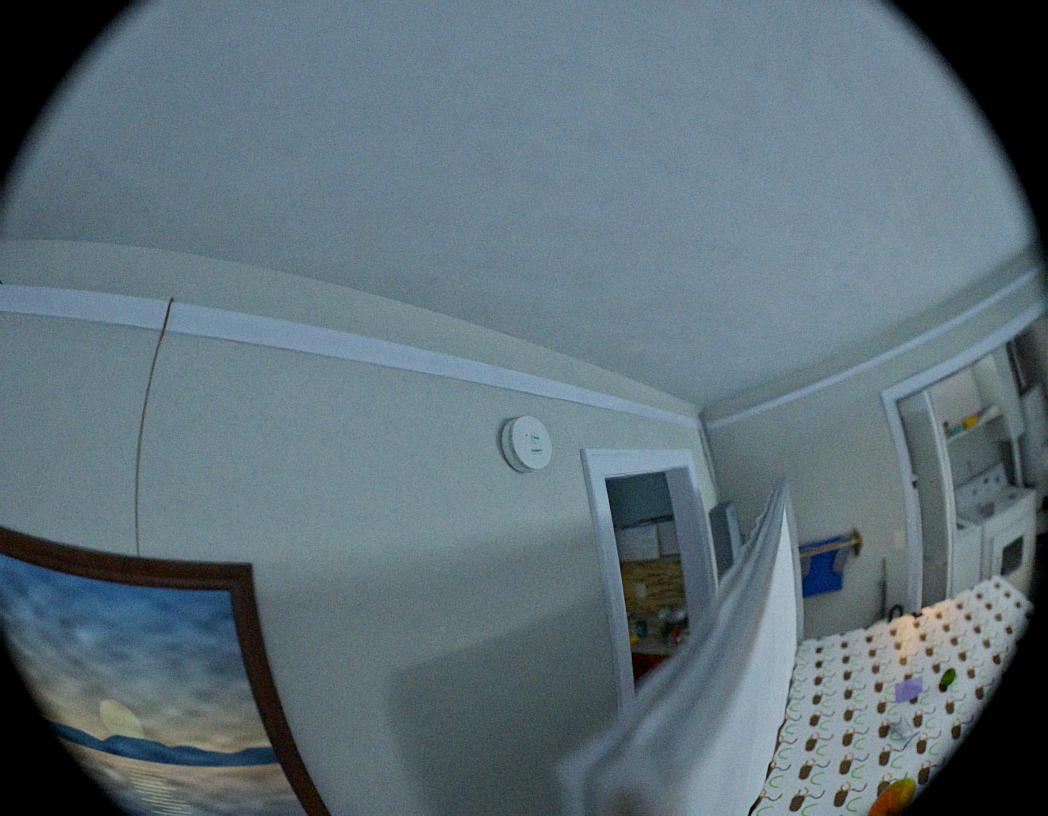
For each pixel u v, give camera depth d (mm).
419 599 495
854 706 372
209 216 322
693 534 1480
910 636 425
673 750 77
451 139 348
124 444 245
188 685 186
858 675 496
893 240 454
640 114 321
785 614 685
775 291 781
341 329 561
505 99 299
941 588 491
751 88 237
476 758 409
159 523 259
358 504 487
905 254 491
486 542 629
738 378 1611
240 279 436
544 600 672
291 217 397
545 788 446
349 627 400
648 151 384
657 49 217
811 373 1574
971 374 807
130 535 218
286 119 244
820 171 344
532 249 591
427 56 224
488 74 262
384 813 249
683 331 998
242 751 182
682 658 164
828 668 664
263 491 389
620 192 468
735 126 311
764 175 395
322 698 318
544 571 702
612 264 657
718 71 227
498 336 863
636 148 380
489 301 735
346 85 233
